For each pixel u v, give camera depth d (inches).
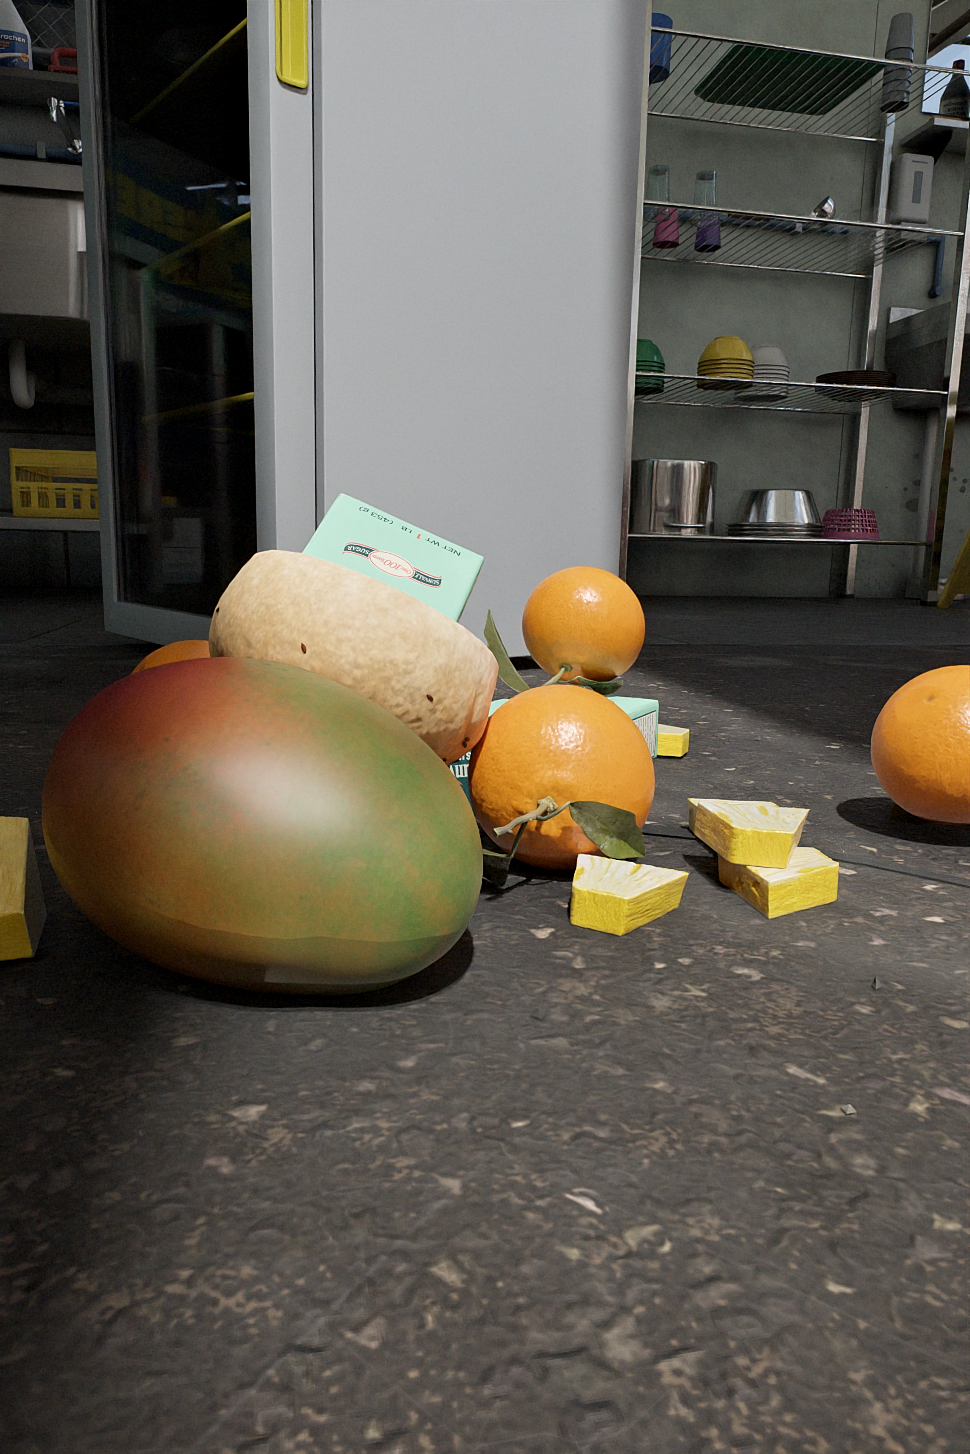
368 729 11.48
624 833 15.35
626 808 15.27
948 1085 9.97
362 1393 6.20
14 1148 8.61
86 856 10.80
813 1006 11.65
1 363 100.45
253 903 10.31
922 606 106.21
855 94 113.52
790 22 110.53
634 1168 8.52
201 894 10.34
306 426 34.41
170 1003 11.38
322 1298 6.97
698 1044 10.69
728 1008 11.55
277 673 11.90
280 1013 11.19
